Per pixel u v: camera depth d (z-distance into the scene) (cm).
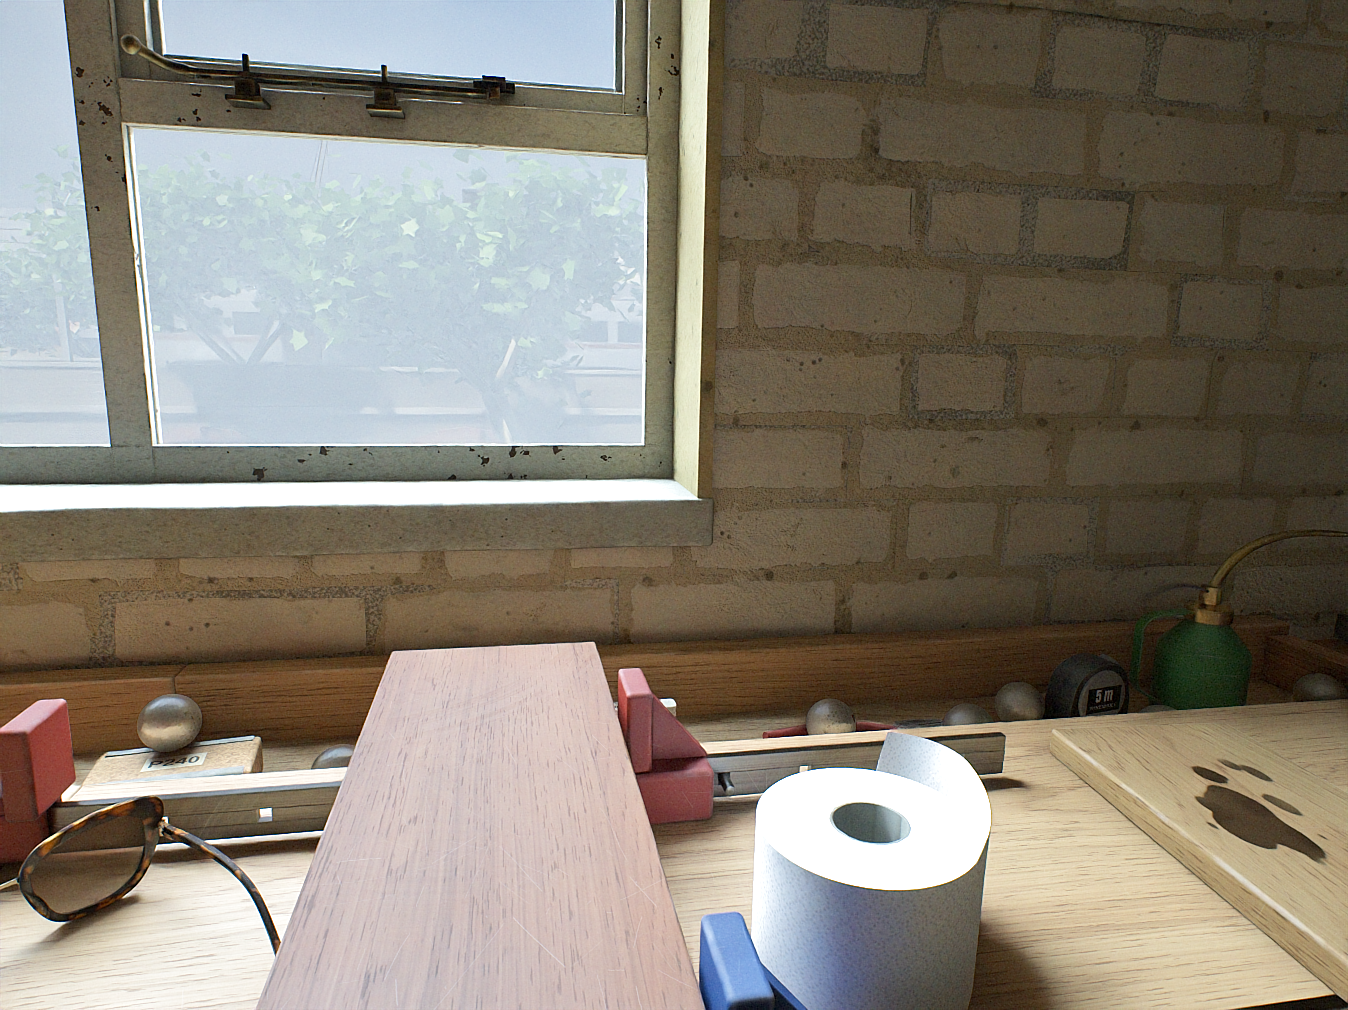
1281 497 91.8
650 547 79.6
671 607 80.8
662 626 81.0
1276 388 88.7
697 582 81.0
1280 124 83.4
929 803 39.5
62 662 71.9
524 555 77.3
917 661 82.4
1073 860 48.7
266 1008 27.7
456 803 40.4
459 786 42.0
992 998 38.0
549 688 54.3
